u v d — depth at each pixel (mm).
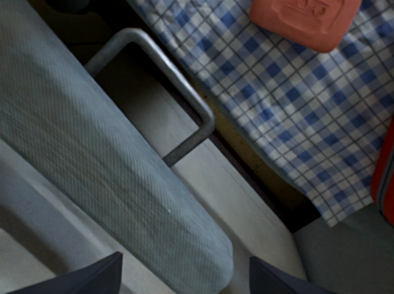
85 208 249
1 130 233
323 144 354
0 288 277
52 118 226
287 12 289
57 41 234
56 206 388
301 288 86
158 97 1024
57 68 217
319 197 375
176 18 325
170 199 242
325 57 324
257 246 872
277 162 366
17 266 302
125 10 795
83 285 83
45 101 222
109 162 233
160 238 251
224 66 336
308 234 1236
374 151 351
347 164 359
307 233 1244
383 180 323
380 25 310
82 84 227
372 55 319
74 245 372
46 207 375
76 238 381
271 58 330
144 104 875
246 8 316
